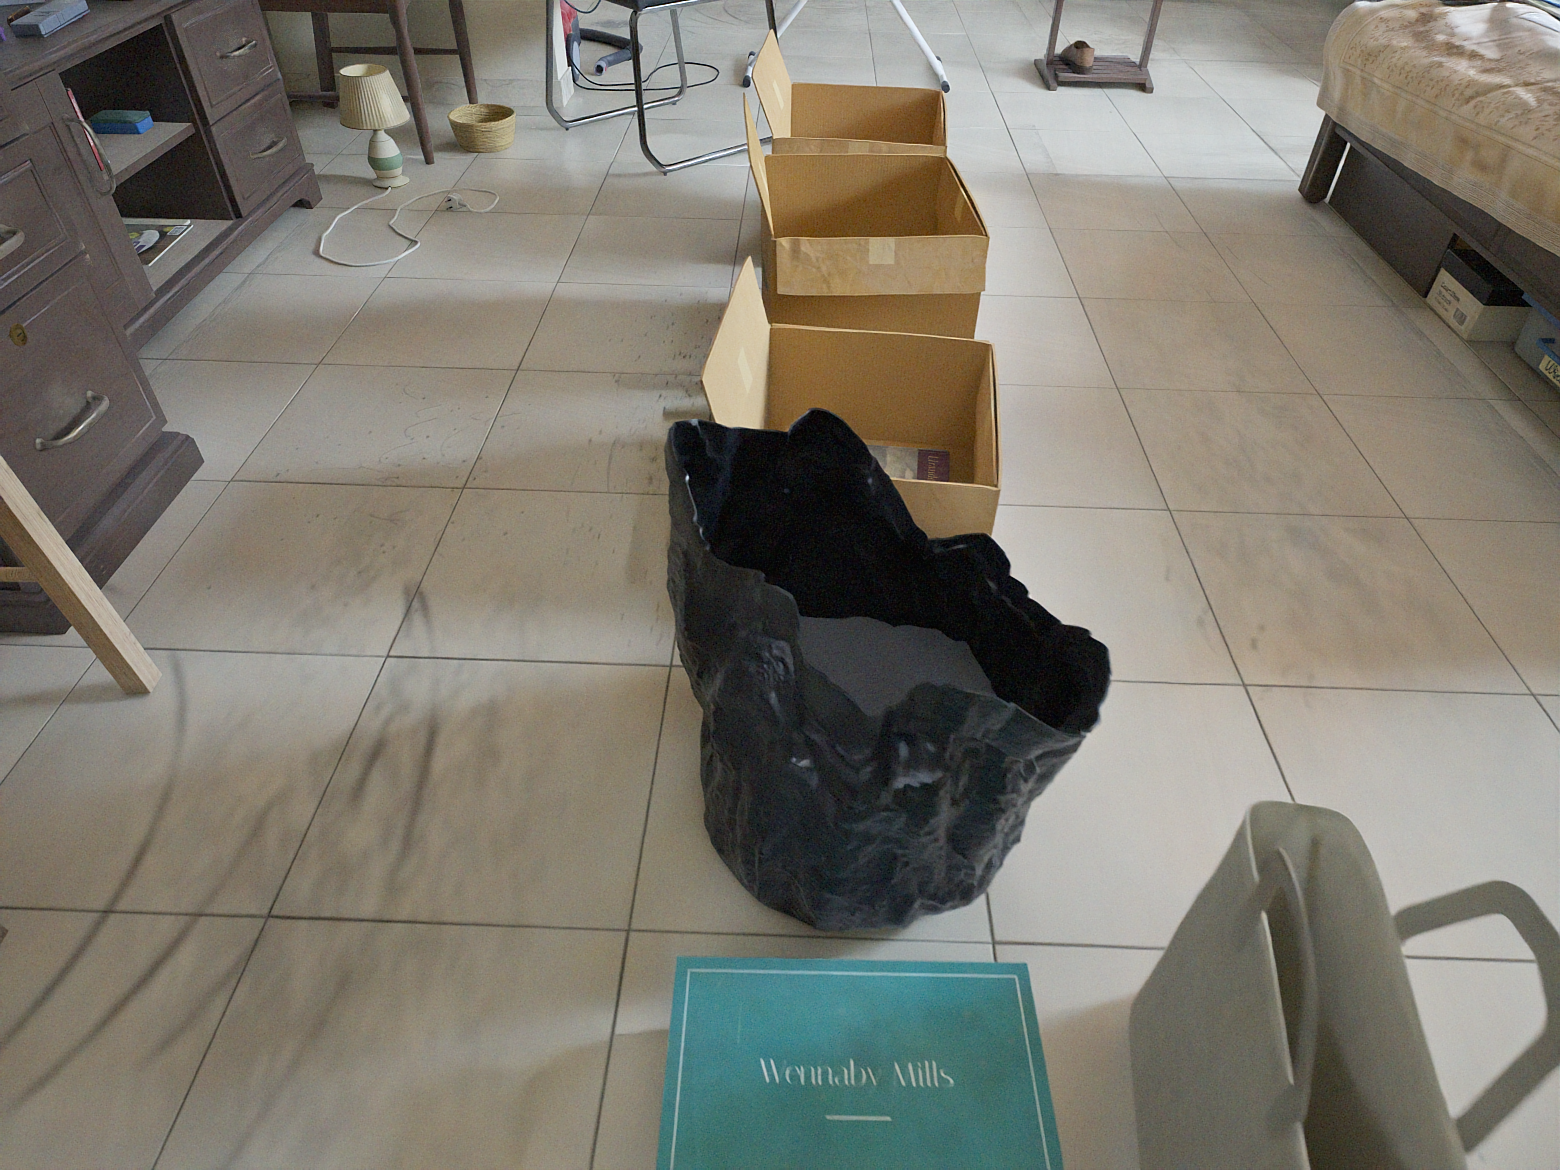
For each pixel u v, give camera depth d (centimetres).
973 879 104.3
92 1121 93.8
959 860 101.7
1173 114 331.0
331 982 104.2
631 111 318.5
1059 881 114.7
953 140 307.3
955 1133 82.7
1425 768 127.8
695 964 93.2
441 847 116.6
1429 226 228.6
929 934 109.5
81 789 121.8
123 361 154.3
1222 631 146.2
